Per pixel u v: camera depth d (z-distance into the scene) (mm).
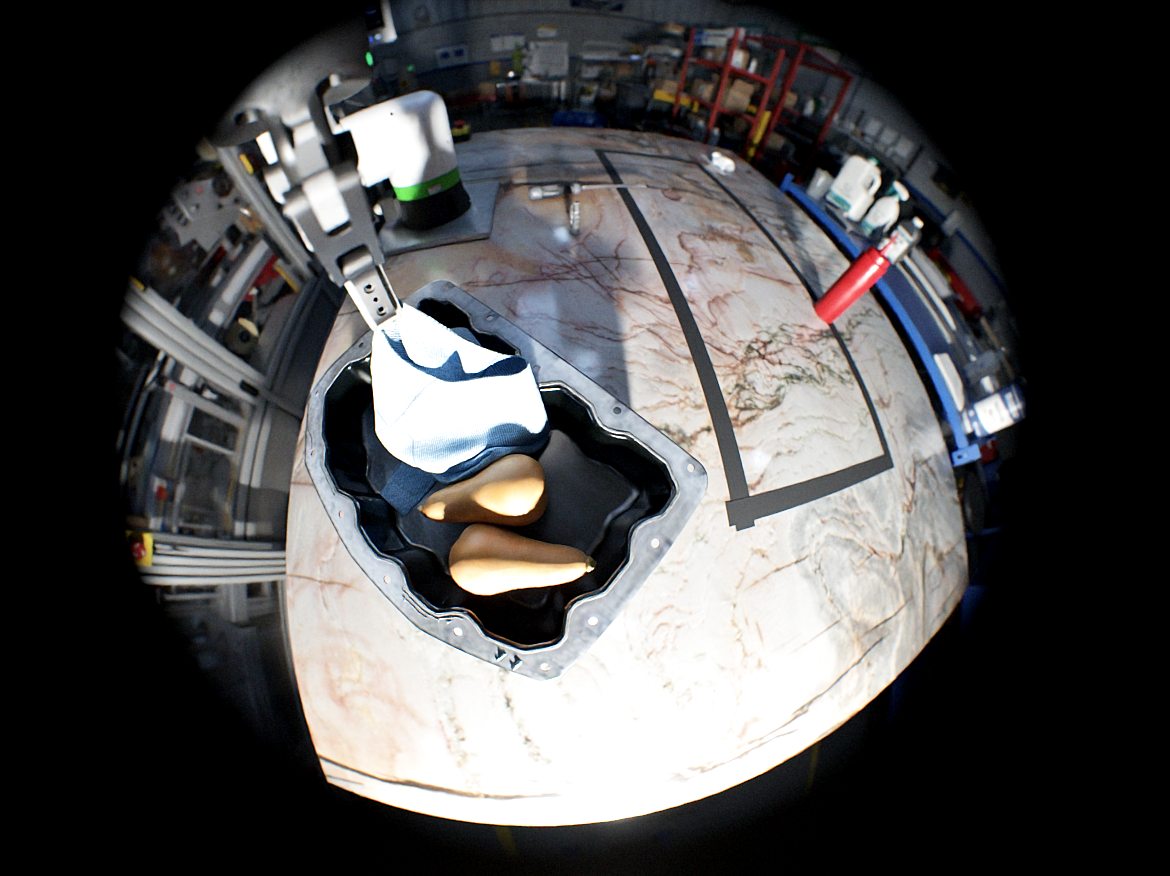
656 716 181
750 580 240
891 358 390
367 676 181
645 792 132
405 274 406
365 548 189
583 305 378
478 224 444
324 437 225
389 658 195
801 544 253
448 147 340
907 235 454
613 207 502
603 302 382
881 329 425
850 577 229
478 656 162
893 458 296
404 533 250
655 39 1901
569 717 183
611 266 416
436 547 249
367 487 260
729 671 198
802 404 329
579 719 182
